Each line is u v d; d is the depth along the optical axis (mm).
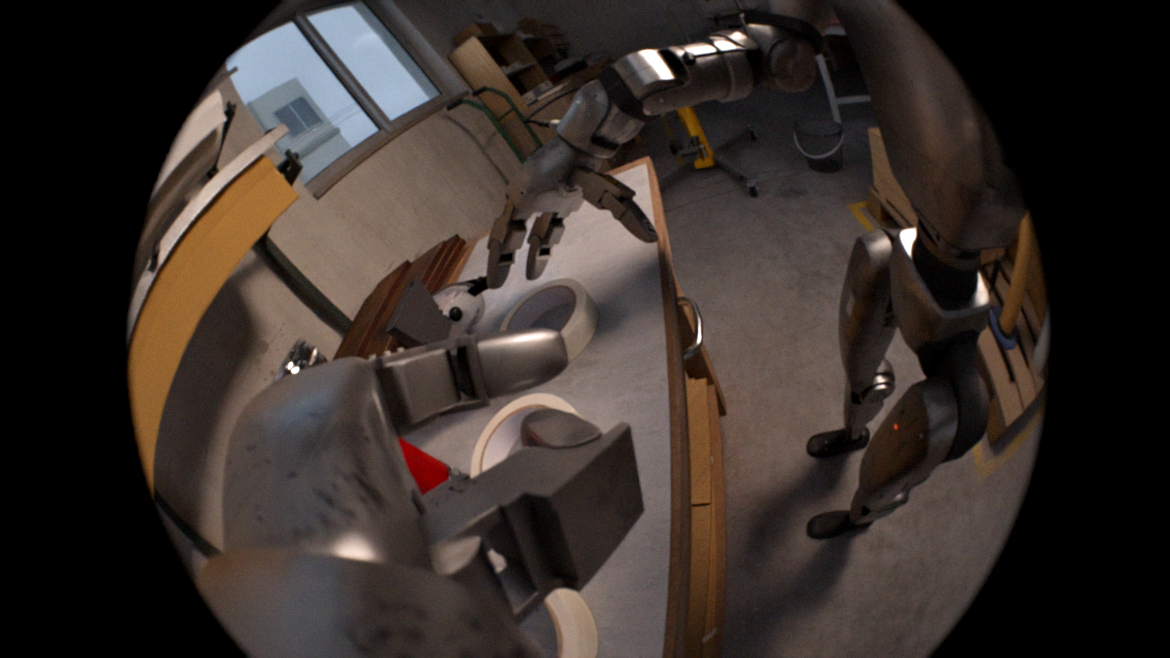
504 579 62
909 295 228
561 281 360
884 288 320
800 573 629
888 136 160
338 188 852
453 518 52
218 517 317
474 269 576
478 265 577
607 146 303
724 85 215
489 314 450
